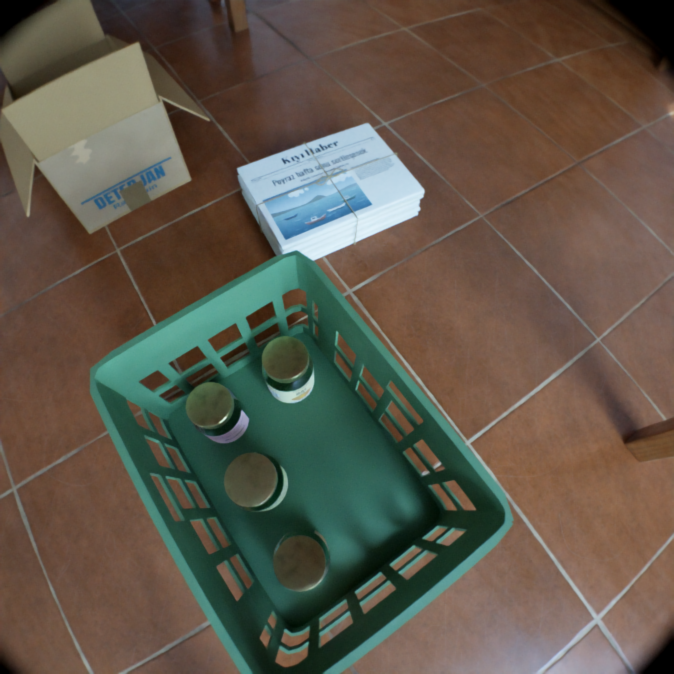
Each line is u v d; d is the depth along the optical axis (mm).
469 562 354
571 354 672
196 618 517
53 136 569
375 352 446
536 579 537
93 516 566
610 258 752
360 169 733
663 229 787
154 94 621
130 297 709
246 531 561
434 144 864
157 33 1058
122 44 739
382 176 726
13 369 654
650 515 566
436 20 1086
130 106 613
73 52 718
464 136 877
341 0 1126
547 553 550
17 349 669
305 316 696
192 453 602
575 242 765
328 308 504
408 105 917
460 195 806
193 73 969
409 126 886
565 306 708
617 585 528
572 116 922
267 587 532
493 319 696
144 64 564
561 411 633
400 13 1097
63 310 699
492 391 646
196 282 722
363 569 542
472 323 693
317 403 634
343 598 514
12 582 523
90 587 527
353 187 715
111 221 775
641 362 667
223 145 859
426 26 1069
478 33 1064
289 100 920
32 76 702
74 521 562
